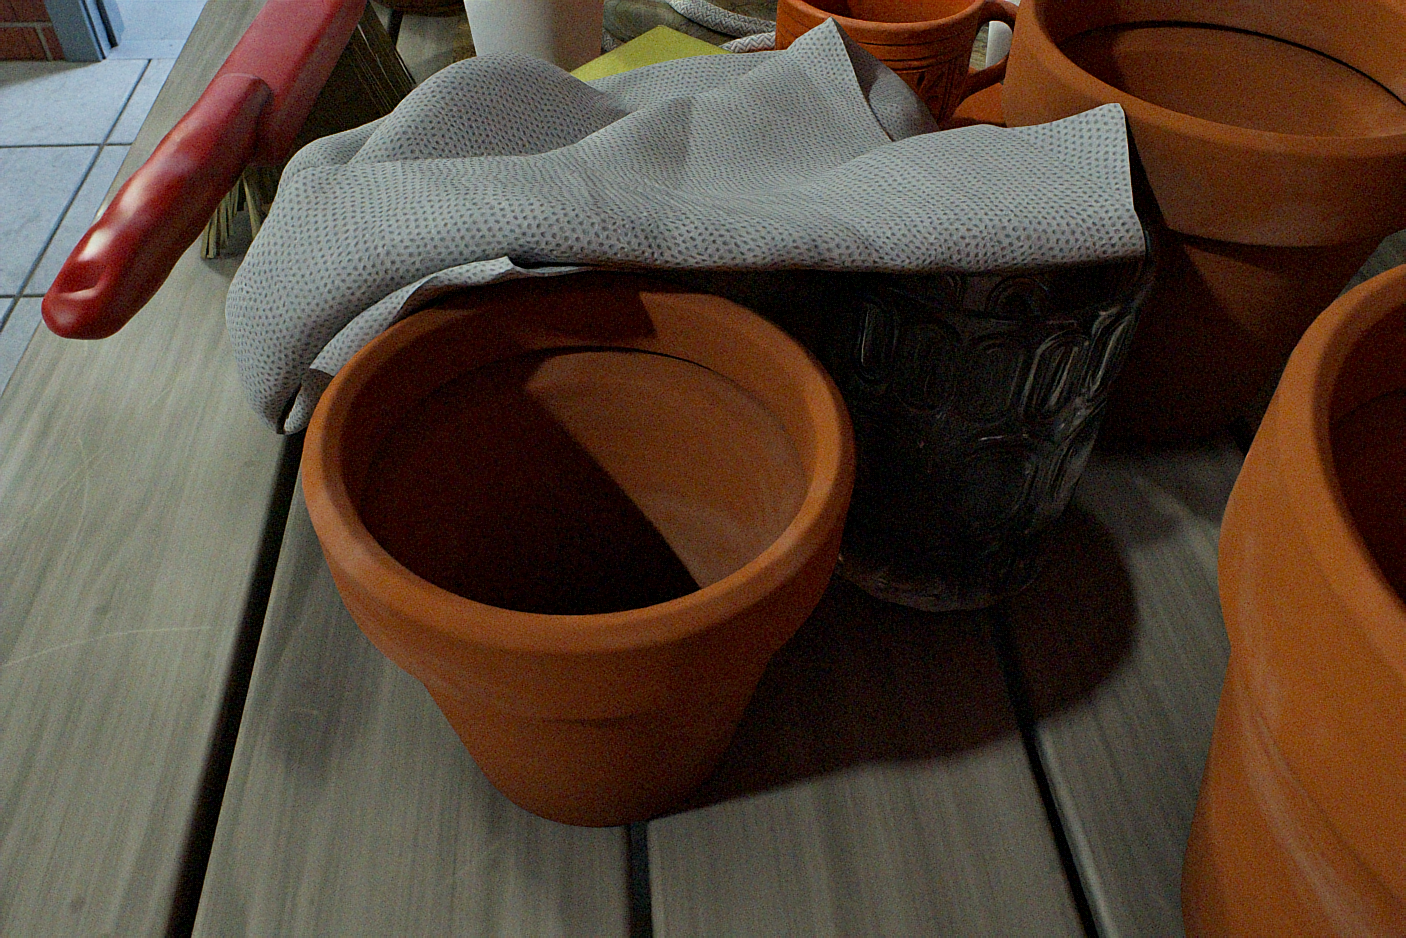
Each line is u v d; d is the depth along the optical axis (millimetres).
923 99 451
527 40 489
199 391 385
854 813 282
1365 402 224
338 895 264
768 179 324
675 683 206
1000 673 314
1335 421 220
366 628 216
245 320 270
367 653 312
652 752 241
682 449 281
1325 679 160
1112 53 376
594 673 198
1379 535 238
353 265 253
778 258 248
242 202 457
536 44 491
